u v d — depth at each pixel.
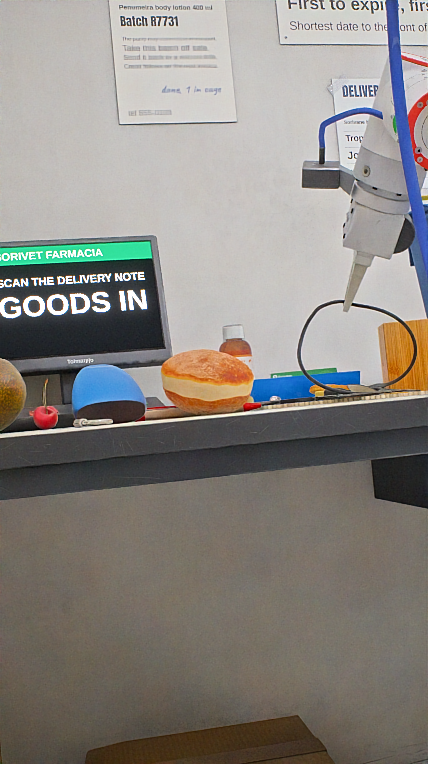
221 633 1.478
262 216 1.532
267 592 1.498
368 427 0.808
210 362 0.822
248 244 1.524
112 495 1.451
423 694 1.549
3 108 1.447
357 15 1.587
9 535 1.413
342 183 0.957
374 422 0.809
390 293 1.575
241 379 0.821
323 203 1.557
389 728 1.532
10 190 1.442
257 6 1.551
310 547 1.519
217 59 1.526
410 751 1.538
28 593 1.414
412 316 1.582
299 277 1.540
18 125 1.450
